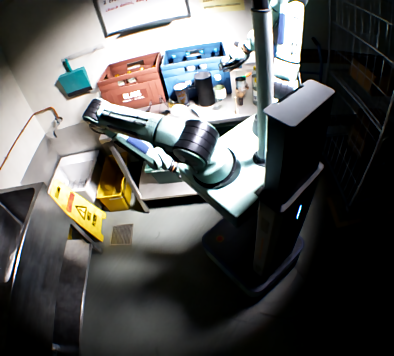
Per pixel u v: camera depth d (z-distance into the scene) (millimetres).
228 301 1528
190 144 708
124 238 1988
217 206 858
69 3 1218
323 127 675
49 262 1203
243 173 892
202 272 1703
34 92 1752
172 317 1507
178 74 1413
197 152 707
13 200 1357
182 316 1504
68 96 1798
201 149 713
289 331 1293
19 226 1503
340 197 1871
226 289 1589
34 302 965
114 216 2155
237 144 992
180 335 1411
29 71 1584
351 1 1163
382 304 1185
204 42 1575
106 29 1428
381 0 1055
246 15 1402
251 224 1600
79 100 1884
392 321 1056
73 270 1626
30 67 1558
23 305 872
